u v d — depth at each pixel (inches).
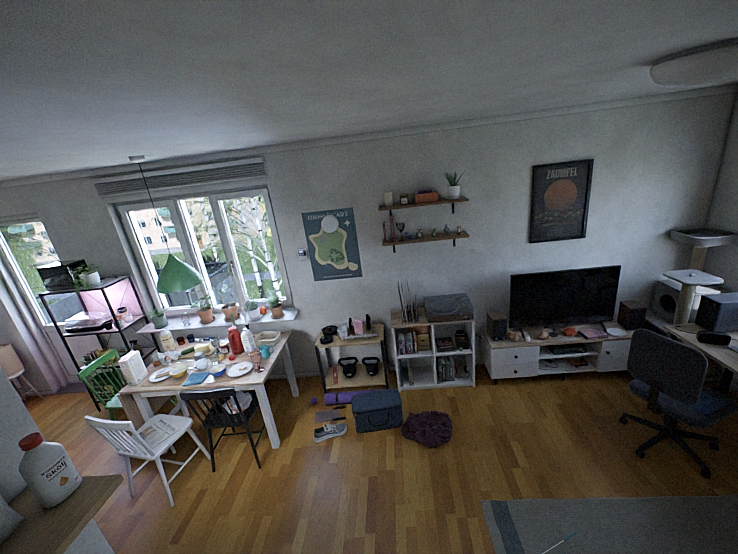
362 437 111.84
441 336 135.87
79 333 129.07
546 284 118.68
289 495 95.14
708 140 107.62
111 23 17.32
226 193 123.51
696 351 75.70
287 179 118.09
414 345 127.17
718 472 86.93
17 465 29.85
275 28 20.45
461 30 24.91
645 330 85.52
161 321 133.99
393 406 110.79
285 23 19.92
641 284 125.90
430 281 129.38
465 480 93.11
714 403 84.28
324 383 130.26
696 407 84.56
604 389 119.40
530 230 120.18
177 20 17.89
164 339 121.43
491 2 20.62
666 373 82.32
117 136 54.07
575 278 117.39
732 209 107.33
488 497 87.88
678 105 104.53
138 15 16.86
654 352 84.03
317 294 133.59
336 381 132.85
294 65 28.32
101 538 36.94
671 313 123.94
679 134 107.39
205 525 89.80
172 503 96.18
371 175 116.30
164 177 119.83
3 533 25.65
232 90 34.04
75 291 118.91
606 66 46.63
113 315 124.30
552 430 105.44
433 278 128.88
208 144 84.81
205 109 41.68
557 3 22.07
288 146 113.69
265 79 31.50
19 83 24.38
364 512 88.02
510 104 80.00
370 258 127.16
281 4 17.57
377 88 42.05
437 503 87.98
